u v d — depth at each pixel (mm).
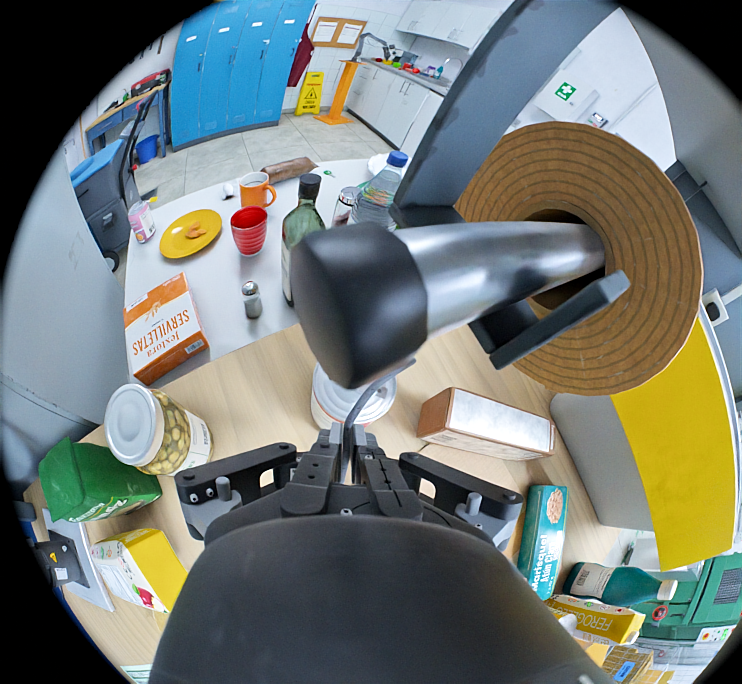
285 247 375
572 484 435
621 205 72
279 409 305
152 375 340
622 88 691
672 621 779
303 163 608
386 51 1328
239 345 454
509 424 311
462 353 433
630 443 266
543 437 326
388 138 2103
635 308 87
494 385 436
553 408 454
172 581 111
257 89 1199
